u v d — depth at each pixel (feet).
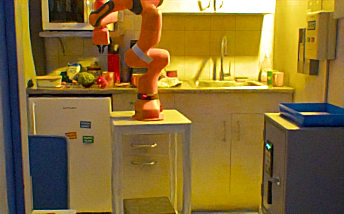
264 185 7.128
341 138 5.865
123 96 9.586
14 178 1.725
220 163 9.880
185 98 9.632
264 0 10.223
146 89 7.899
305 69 8.395
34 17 10.353
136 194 9.934
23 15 9.507
